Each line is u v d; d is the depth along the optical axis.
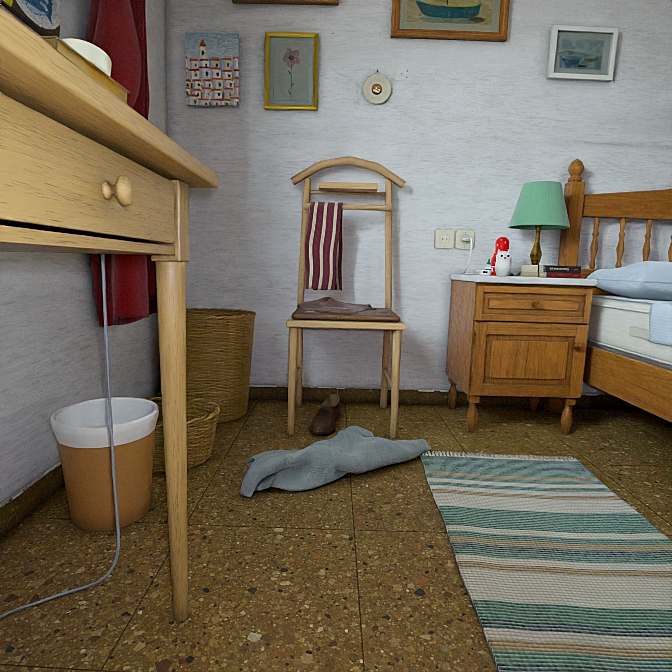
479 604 0.814
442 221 1.952
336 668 0.684
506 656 0.701
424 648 0.725
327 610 0.803
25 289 1.056
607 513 1.143
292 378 1.618
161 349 0.692
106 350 0.776
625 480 1.343
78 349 1.290
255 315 1.832
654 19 1.825
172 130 1.905
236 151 1.916
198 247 1.976
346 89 1.877
